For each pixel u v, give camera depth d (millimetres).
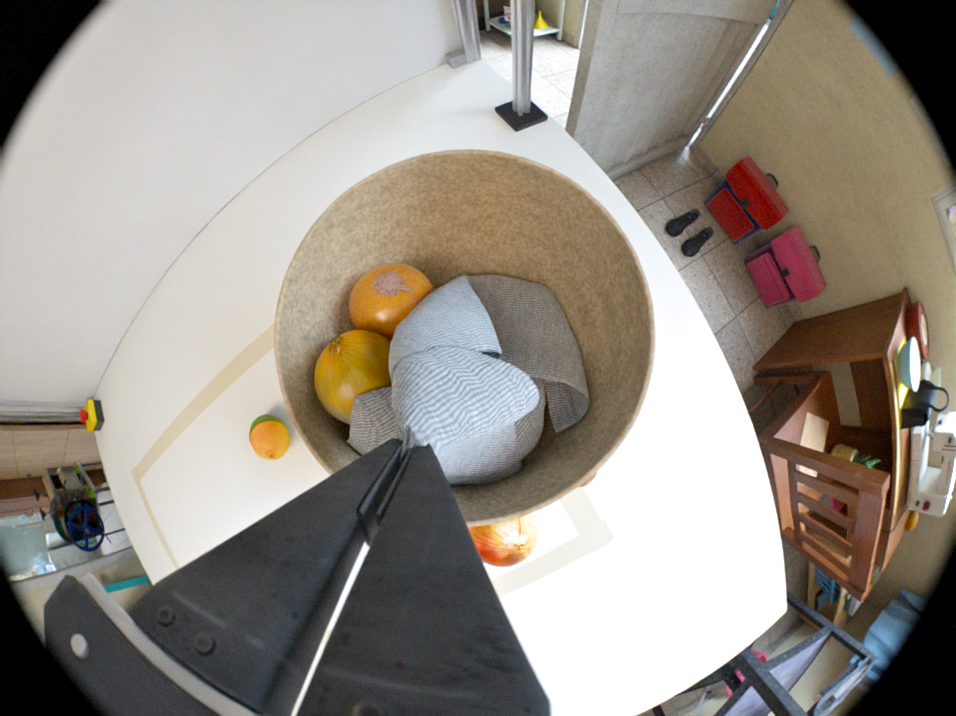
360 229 277
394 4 273
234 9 142
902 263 311
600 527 368
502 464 258
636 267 208
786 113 530
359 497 77
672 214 1167
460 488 277
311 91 366
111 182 216
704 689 869
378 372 244
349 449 265
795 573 932
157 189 311
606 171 1092
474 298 271
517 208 285
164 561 431
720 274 1129
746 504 345
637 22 366
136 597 717
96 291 328
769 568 324
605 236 231
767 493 341
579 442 261
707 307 1127
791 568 944
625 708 321
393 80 433
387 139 436
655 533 359
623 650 343
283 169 453
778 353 976
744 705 337
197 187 378
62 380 340
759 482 345
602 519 369
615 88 603
